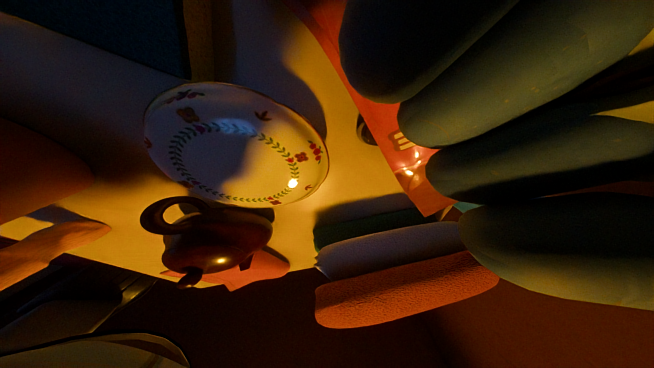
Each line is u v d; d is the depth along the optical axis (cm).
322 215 18.5
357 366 34.8
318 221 19.2
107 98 7.7
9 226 11.9
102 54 6.6
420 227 15.8
